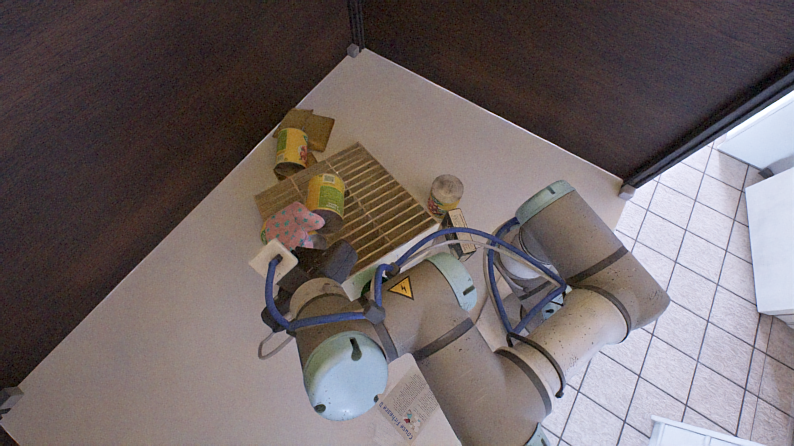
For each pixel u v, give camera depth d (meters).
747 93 0.573
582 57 0.687
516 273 0.548
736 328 1.487
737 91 0.580
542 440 0.243
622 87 0.688
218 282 0.753
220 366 0.685
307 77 0.928
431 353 0.259
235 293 0.744
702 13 0.525
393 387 0.676
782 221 1.523
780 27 0.488
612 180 0.878
